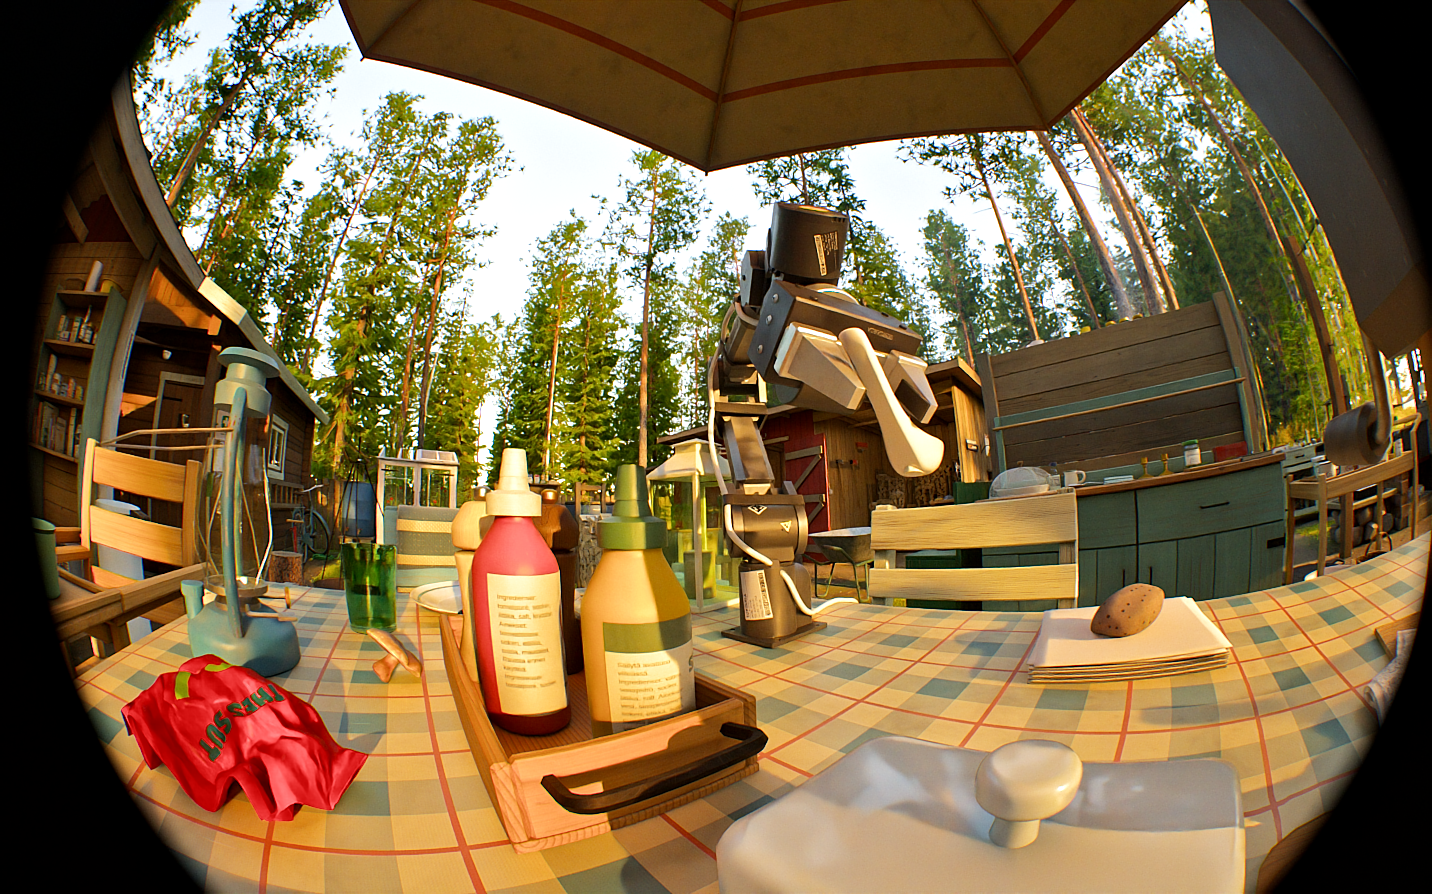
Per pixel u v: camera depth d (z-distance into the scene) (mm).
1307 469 1699
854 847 68
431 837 92
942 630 401
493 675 206
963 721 209
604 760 139
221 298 1610
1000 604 1514
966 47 843
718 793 166
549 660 218
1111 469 1519
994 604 1535
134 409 1346
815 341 249
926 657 336
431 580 829
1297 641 85
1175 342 1353
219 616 138
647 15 815
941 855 58
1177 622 206
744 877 65
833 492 6821
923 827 70
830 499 6741
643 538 205
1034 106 958
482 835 106
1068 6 549
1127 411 1556
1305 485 560
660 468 683
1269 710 62
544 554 238
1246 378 1015
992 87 942
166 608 184
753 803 157
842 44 919
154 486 218
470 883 74
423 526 835
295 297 19409
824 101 1105
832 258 316
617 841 123
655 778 122
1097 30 564
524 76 876
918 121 1112
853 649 388
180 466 269
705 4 820
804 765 190
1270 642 111
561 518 340
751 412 631
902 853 62
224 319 1757
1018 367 2032
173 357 1873
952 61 897
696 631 487
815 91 1077
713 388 644
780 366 261
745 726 171
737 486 535
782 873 62
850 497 7115
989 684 253
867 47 914
